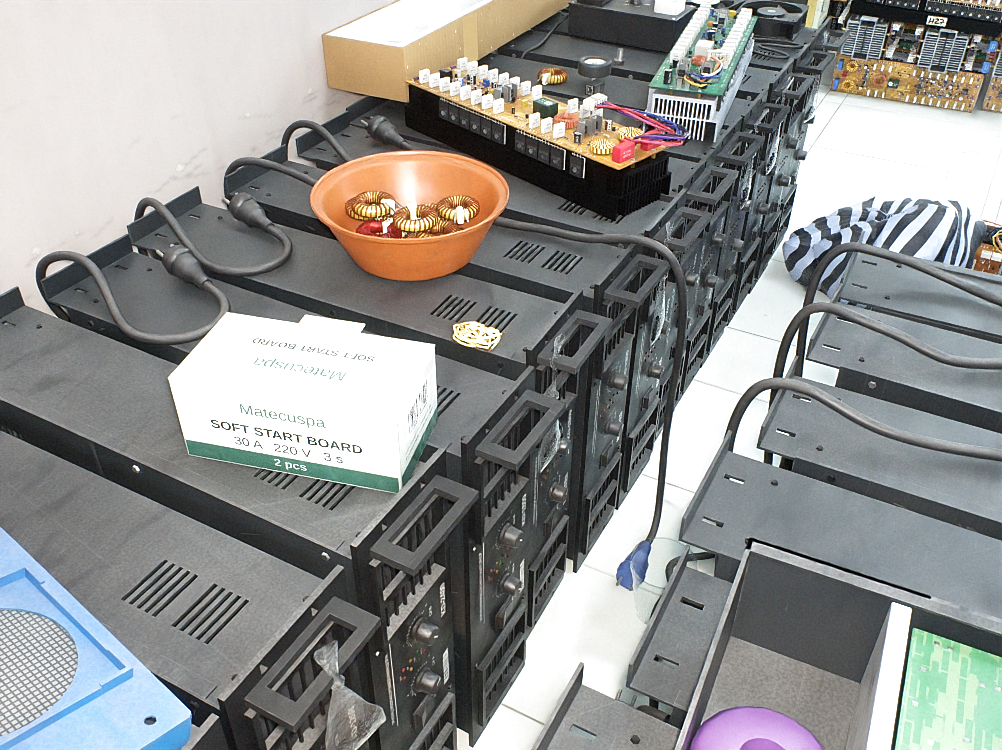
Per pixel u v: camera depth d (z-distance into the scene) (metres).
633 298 1.116
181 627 0.742
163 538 0.817
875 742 0.543
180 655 0.721
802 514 0.843
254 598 0.765
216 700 0.690
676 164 1.431
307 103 1.585
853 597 0.654
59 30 1.141
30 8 1.101
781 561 0.652
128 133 1.274
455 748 1.141
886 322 1.089
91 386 0.987
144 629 0.740
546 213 1.295
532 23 1.868
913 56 2.828
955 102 2.852
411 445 0.858
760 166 1.751
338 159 1.432
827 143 2.680
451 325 1.081
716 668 0.665
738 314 1.977
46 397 0.972
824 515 0.842
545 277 1.167
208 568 0.790
